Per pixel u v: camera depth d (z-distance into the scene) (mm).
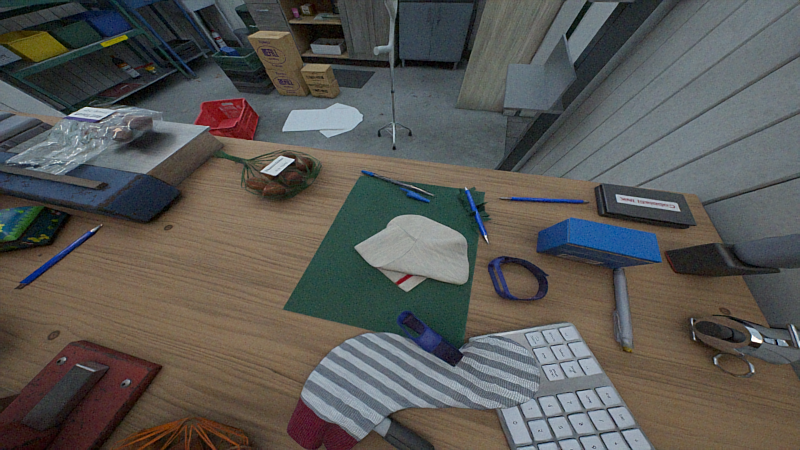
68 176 280
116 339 232
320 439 171
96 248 297
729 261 208
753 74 305
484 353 199
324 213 316
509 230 288
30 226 286
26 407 193
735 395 188
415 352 211
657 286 242
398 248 273
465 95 1851
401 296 245
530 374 194
